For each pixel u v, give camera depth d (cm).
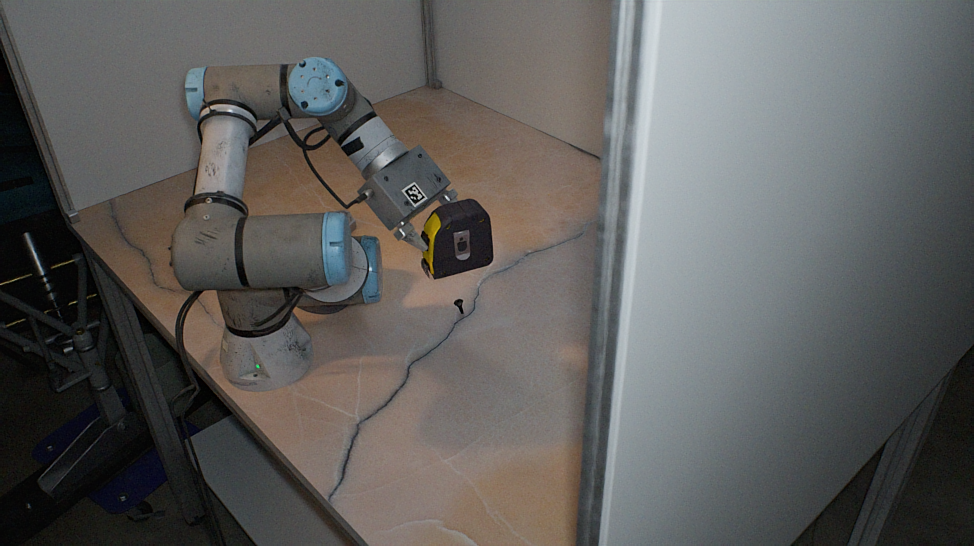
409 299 128.7
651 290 42.9
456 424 106.7
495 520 94.3
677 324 46.8
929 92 59.5
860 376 80.5
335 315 125.7
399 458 102.2
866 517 144.6
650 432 50.7
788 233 52.4
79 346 189.0
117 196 156.8
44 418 230.7
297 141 97.7
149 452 207.6
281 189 157.8
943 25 55.8
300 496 177.7
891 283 74.0
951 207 77.2
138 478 200.7
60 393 238.9
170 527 199.8
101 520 201.7
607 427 47.9
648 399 48.4
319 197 155.0
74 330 193.4
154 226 147.7
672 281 44.1
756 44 39.6
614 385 45.7
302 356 113.9
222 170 86.7
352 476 99.9
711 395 55.1
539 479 99.1
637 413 48.2
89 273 215.5
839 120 50.4
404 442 104.3
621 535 54.7
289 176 161.9
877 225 64.1
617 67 36.1
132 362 168.1
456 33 184.1
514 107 179.6
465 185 157.7
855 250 63.0
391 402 110.2
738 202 45.6
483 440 104.4
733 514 70.6
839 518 198.3
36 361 250.6
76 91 143.4
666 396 50.1
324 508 103.1
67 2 136.3
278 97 92.0
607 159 38.9
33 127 139.1
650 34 34.0
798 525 89.5
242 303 105.8
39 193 189.4
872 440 97.3
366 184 100.6
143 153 156.6
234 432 193.5
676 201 40.8
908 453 132.5
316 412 108.9
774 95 43.1
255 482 181.1
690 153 39.7
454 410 108.8
